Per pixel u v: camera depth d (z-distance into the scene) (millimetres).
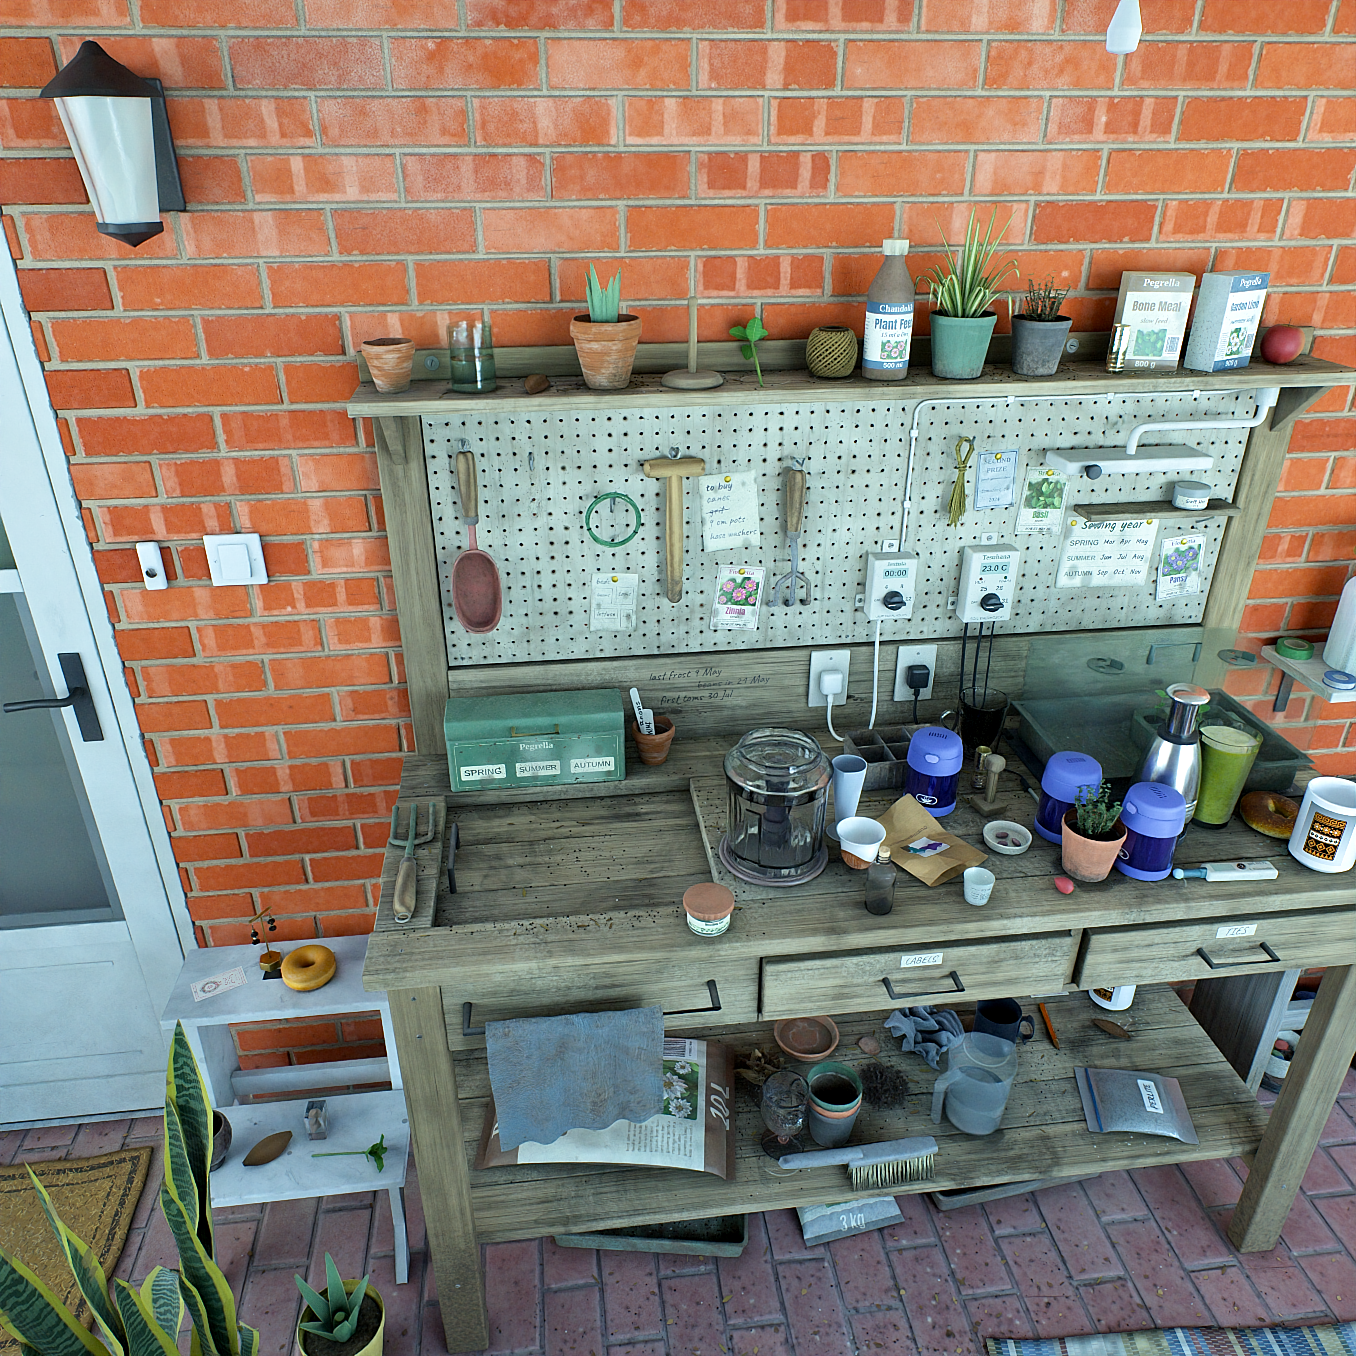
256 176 1457
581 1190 1803
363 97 1430
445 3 1392
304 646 1783
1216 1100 1965
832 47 1471
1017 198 1596
